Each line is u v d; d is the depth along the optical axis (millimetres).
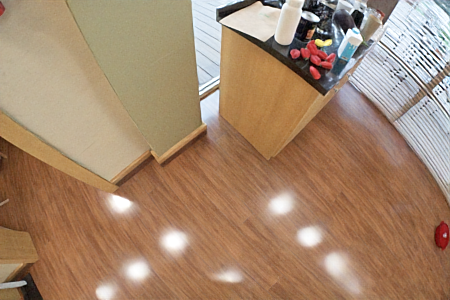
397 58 1211
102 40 458
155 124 994
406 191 1354
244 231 1252
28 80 408
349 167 1446
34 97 465
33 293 879
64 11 356
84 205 1265
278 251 1197
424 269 1014
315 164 1451
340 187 1378
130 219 1253
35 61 390
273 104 980
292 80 765
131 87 694
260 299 1059
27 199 1228
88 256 1113
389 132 1610
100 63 513
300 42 724
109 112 816
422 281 964
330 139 1544
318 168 1438
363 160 1475
